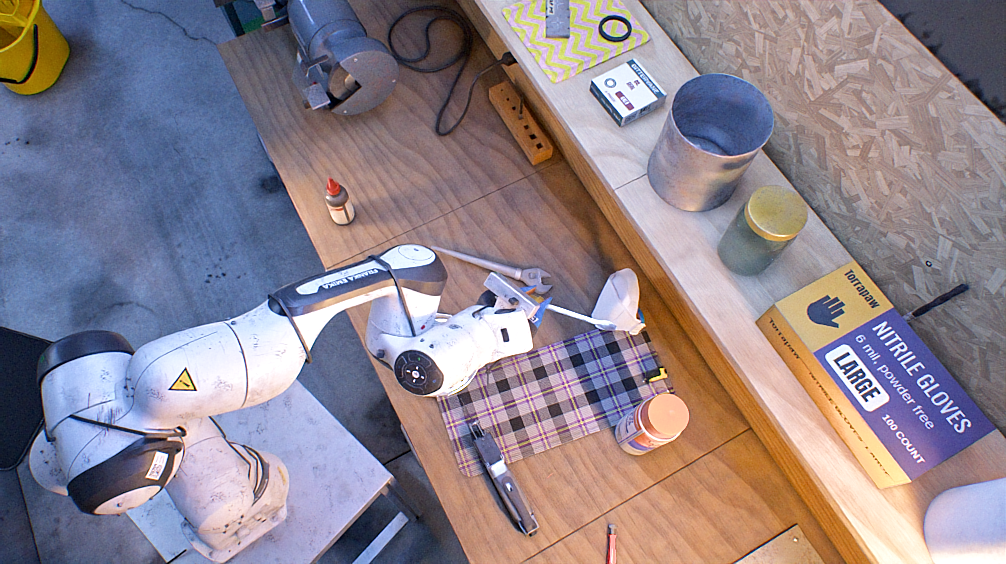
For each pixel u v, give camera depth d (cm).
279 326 84.6
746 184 100.8
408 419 142.6
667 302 152.2
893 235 88.5
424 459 139.3
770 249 96.5
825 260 95.9
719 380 146.1
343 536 217.6
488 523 134.5
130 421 78.2
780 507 136.3
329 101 155.5
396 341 96.8
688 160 89.6
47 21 277.8
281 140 170.1
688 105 96.4
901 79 77.5
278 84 177.0
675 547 133.1
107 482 75.6
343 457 145.7
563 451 140.2
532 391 144.8
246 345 82.3
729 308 92.9
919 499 83.2
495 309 104.5
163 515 140.9
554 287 154.9
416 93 176.3
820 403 86.6
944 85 73.3
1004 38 19.8
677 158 91.1
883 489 83.6
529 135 166.9
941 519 79.0
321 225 160.7
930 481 84.1
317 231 160.0
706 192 94.2
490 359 103.3
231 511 106.6
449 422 142.0
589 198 164.3
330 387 236.9
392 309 96.7
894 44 76.4
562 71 108.5
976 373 86.5
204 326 83.1
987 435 86.4
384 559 215.0
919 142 79.0
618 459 139.7
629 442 133.1
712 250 96.4
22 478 224.1
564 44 110.7
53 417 78.1
